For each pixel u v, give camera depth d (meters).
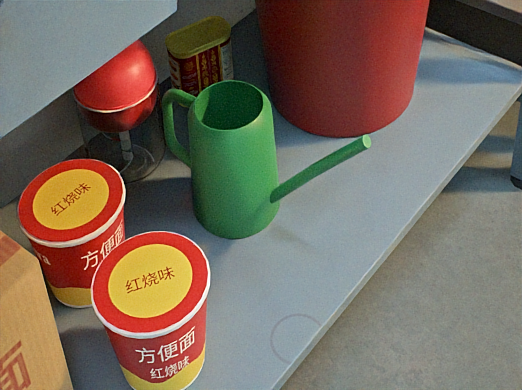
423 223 1.314
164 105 1.066
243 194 1.017
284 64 1.136
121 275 0.873
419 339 1.160
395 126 1.185
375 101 1.138
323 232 1.051
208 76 1.237
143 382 0.881
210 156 0.993
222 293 0.993
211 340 0.946
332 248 1.031
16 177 1.175
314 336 0.940
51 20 0.458
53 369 0.823
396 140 1.163
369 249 1.025
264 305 0.976
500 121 1.473
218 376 0.911
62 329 0.973
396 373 1.125
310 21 1.059
